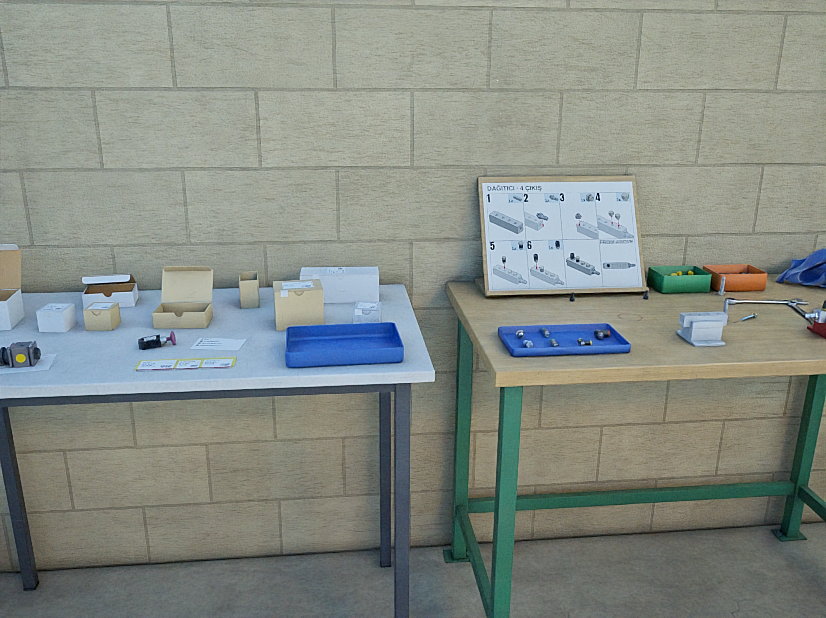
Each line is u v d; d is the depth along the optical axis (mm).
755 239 2153
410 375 1473
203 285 1775
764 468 2406
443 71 1912
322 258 2030
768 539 2402
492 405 2227
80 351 1563
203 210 1955
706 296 1968
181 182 1926
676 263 2149
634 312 1836
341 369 1480
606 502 2293
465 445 2168
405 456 1578
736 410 2326
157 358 1529
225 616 2050
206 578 2201
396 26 1866
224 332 1679
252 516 2254
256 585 2173
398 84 1910
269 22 1830
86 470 2148
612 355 1562
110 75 1828
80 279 1975
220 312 1814
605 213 2012
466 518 2160
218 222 1969
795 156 2088
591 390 2248
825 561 2297
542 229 1986
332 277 1872
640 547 2357
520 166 2011
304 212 1985
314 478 2237
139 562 2261
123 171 1902
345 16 1845
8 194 1889
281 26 1836
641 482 2371
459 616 2057
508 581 1685
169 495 2202
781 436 2375
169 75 1843
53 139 1860
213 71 1851
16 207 1901
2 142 1849
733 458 2381
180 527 2239
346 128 1929
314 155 1942
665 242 2125
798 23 1973
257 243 1997
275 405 2149
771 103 2033
